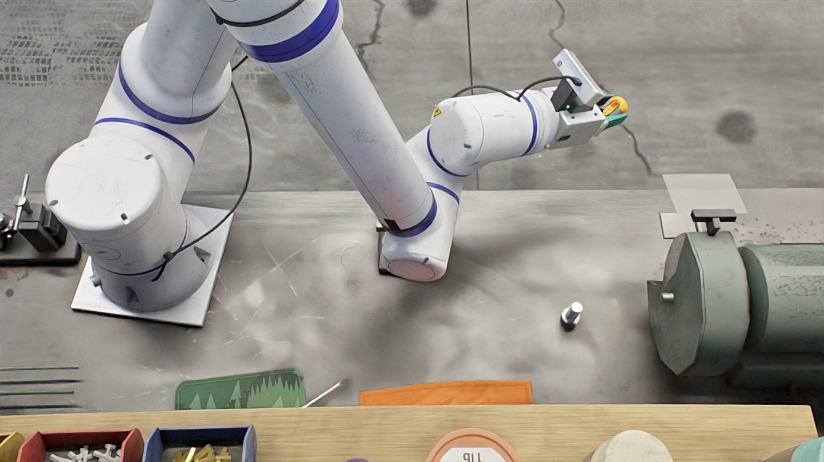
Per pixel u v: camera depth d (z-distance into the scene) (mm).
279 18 752
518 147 1163
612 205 1494
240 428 903
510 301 1408
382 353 1362
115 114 1214
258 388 1329
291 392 1328
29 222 1324
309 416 946
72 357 1347
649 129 2634
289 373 1341
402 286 1414
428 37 2774
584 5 2848
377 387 1337
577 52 2761
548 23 2811
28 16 2761
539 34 2790
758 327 1192
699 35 2801
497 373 1352
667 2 2861
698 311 1141
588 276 1432
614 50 2767
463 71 2717
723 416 960
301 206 1477
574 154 2587
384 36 2771
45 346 1354
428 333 1379
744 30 2814
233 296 1399
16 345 1354
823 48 2787
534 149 1192
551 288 1420
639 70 2734
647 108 2669
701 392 1349
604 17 2827
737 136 2630
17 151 2539
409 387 1337
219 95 1206
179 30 1025
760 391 1353
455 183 1213
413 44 2760
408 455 930
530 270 1434
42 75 2662
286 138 2586
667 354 1265
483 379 1347
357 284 1414
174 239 1267
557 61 1186
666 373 1361
